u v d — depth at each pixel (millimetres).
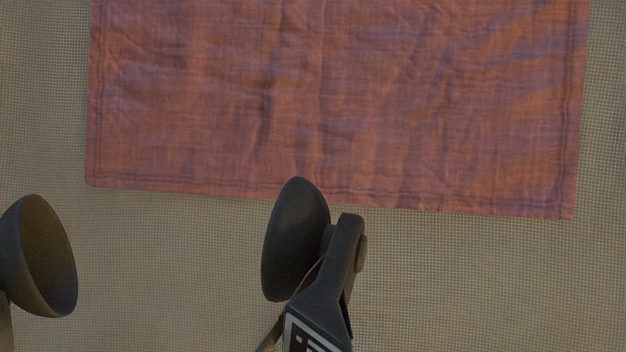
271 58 209
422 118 203
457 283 204
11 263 107
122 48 217
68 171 223
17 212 113
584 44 194
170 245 219
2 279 109
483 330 204
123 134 219
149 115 217
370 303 209
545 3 196
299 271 112
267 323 215
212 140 214
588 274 198
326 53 206
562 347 200
